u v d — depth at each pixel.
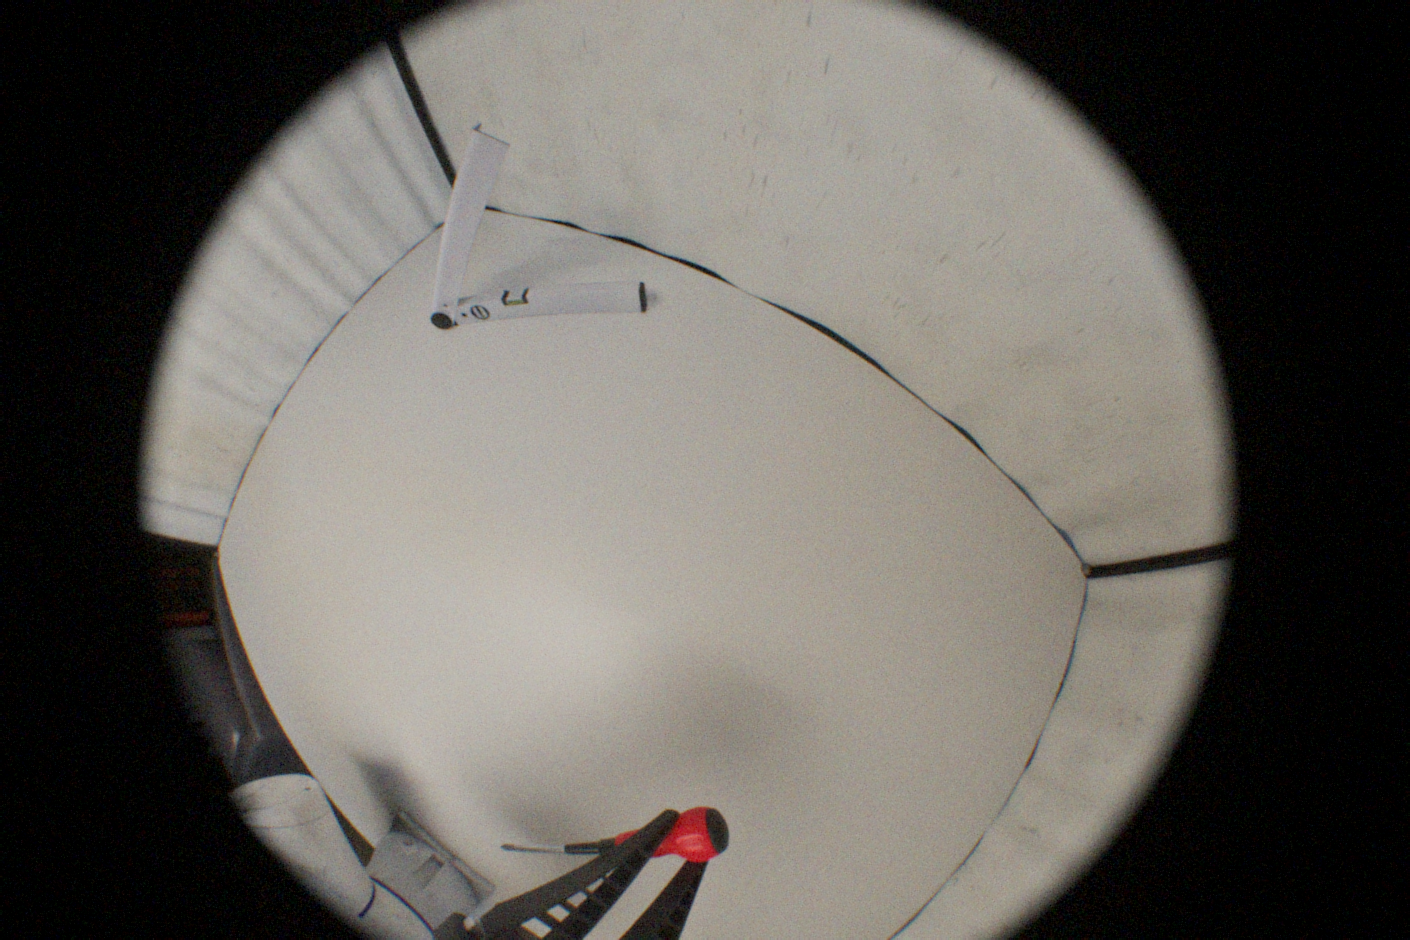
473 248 0.537
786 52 0.132
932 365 0.392
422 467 0.401
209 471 0.271
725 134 0.265
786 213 0.331
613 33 0.148
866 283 0.369
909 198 0.229
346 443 0.408
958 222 0.213
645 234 0.498
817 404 0.443
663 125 0.278
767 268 0.431
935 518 0.405
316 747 0.257
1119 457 0.226
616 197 0.444
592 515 0.393
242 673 0.321
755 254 0.417
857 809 0.295
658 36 0.147
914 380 0.438
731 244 0.429
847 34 0.088
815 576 0.382
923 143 0.163
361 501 0.383
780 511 0.401
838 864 0.267
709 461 0.415
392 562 0.363
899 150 0.185
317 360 0.462
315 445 0.406
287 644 0.303
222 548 0.324
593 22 0.131
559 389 0.437
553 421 0.424
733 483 0.409
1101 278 0.123
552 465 0.408
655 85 0.219
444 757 0.296
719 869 0.270
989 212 0.177
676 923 0.095
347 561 0.357
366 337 0.473
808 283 0.424
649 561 0.381
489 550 0.376
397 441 0.411
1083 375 0.218
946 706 0.334
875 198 0.254
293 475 0.388
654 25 0.132
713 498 0.403
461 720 0.315
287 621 0.315
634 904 0.244
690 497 0.402
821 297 0.436
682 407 0.434
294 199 0.194
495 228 0.558
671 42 0.154
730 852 0.280
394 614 0.345
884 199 0.249
